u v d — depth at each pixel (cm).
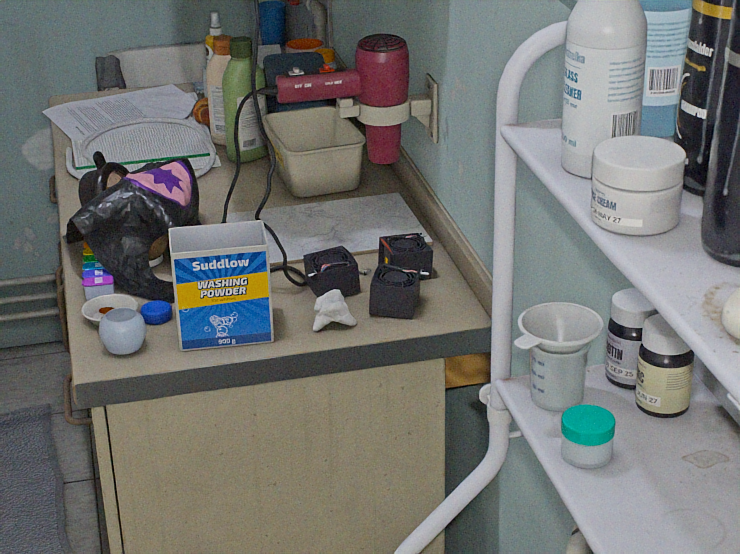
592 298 158.3
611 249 96.4
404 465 201.7
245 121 245.1
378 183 239.1
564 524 178.8
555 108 162.5
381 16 245.1
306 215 226.2
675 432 120.9
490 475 134.4
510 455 199.4
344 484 200.8
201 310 186.4
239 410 191.1
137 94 282.5
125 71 335.2
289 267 209.7
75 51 337.8
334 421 195.5
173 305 200.9
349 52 276.9
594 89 103.6
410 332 192.2
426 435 200.3
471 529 227.4
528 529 195.1
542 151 112.4
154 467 192.1
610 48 101.9
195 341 188.4
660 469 116.1
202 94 282.0
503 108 117.6
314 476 198.9
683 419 122.7
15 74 336.9
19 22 331.6
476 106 194.3
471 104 196.6
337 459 198.5
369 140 215.9
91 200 205.8
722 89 89.9
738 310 83.4
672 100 112.7
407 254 203.1
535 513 190.8
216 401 189.6
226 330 188.4
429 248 204.9
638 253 95.4
